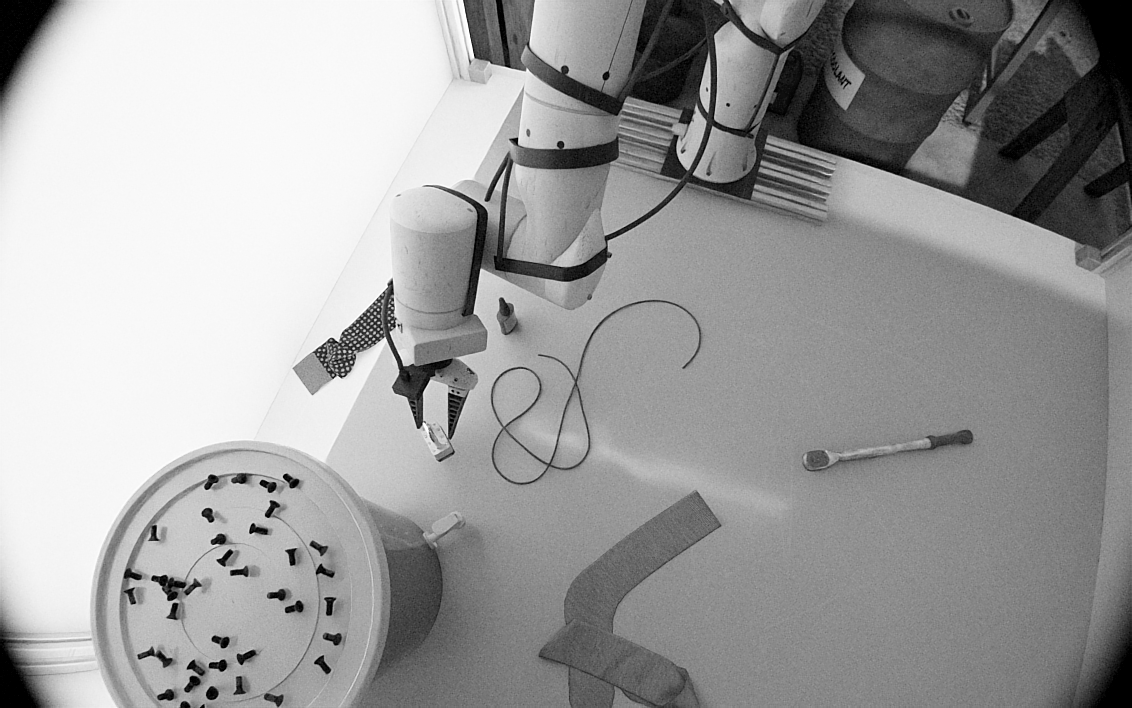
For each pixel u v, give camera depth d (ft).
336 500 1.733
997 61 6.549
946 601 2.701
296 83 2.482
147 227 1.972
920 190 3.575
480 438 3.047
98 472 2.059
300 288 3.061
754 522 2.870
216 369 2.601
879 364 3.151
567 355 3.204
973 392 3.081
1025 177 6.762
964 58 4.776
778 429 3.034
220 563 1.646
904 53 4.949
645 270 3.383
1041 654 2.575
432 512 2.917
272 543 1.703
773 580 2.770
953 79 5.046
